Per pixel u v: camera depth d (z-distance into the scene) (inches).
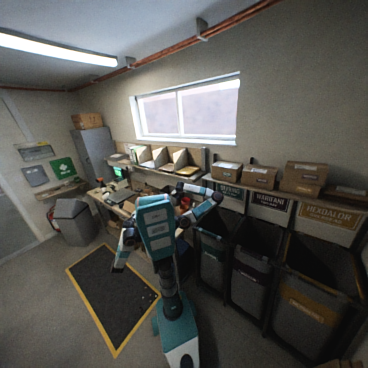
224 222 68.39
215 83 54.34
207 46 48.02
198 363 47.35
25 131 94.01
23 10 33.35
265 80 42.35
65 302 74.47
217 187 64.79
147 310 67.15
